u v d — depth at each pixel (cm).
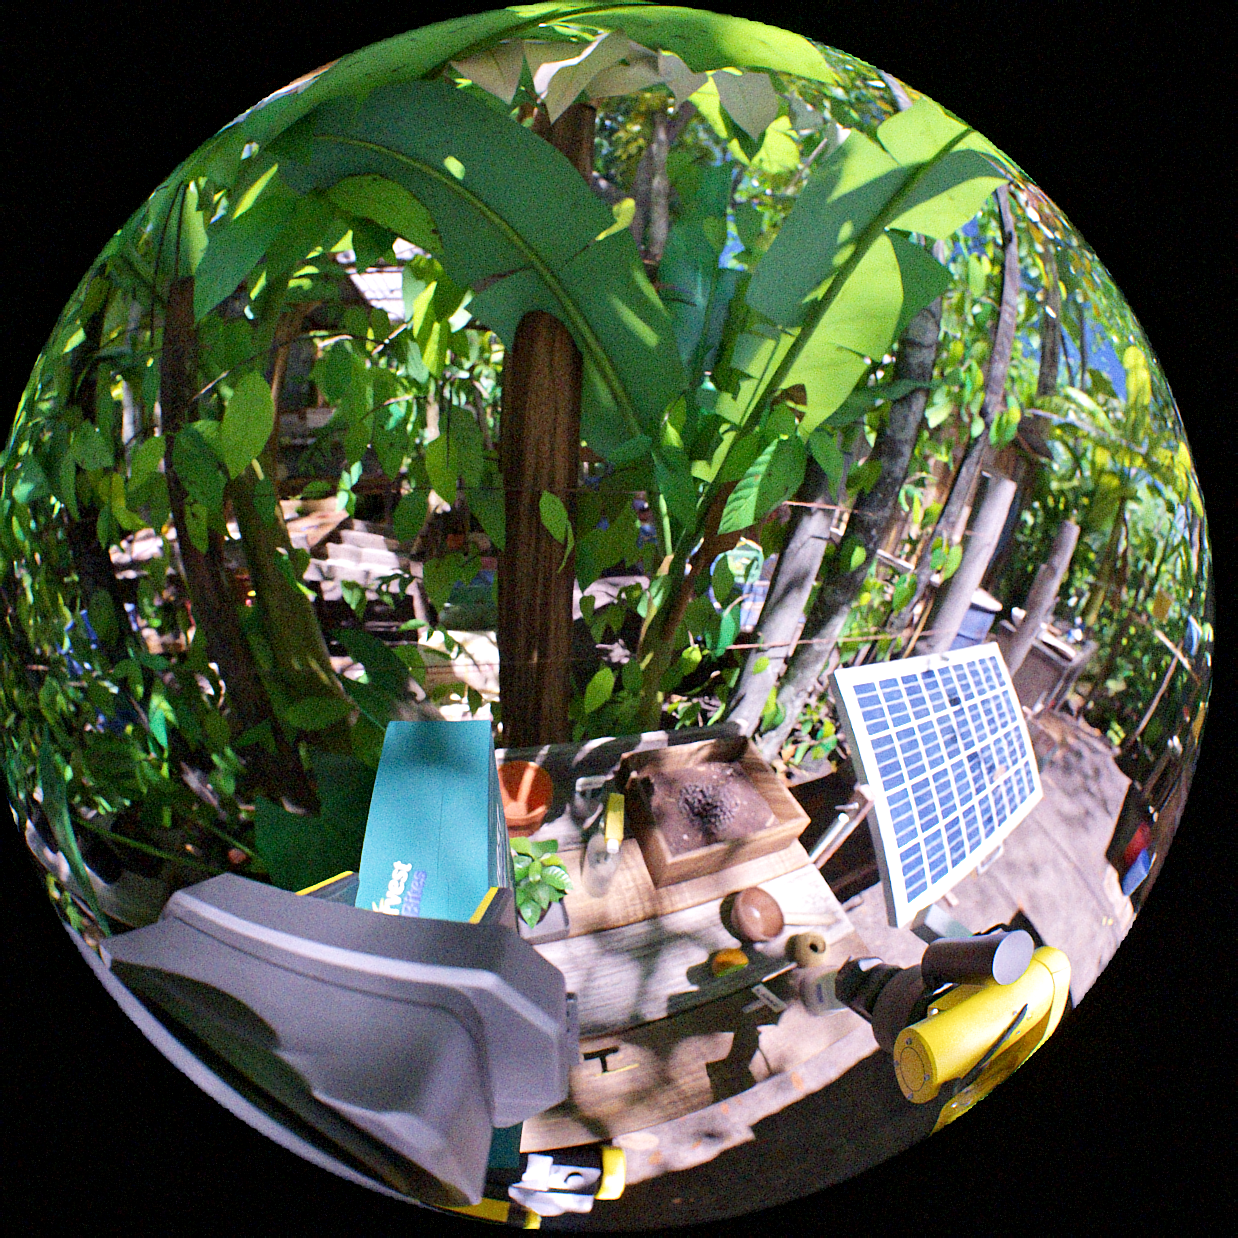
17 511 22.7
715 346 86.9
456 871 14.1
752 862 65.2
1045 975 8.0
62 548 125.9
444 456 57.3
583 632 287.0
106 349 39.4
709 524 85.9
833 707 175.0
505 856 25.7
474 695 118.4
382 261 176.0
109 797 41.0
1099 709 232.0
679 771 80.1
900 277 38.1
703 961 49.1
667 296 84.3
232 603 66.4
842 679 82.3
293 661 85.3
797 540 94.4
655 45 14.7
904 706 84.3
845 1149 33.2
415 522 68.5
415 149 25.5
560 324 57.1
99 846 39.2
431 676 163.5
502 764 68.2
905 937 104.6
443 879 13.7
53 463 30.6
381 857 13.9
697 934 53.1
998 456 258.3
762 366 58.4
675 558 100.1
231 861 103.2
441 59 12.9
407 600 299.9
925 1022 11.5
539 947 49.6
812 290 44.8
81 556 48.2
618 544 99.1
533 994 6.6
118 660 62.7
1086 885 90.9
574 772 78.3
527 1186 30.0
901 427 86.0
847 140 19.9
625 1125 26.9
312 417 313.8
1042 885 105.6
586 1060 35.4
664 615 110.9
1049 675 170.3
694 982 46.1
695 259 77.9
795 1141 44.2
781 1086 64.6
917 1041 10.5
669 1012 42.0
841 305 46.6
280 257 27.8
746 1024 39.8
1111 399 186.9
